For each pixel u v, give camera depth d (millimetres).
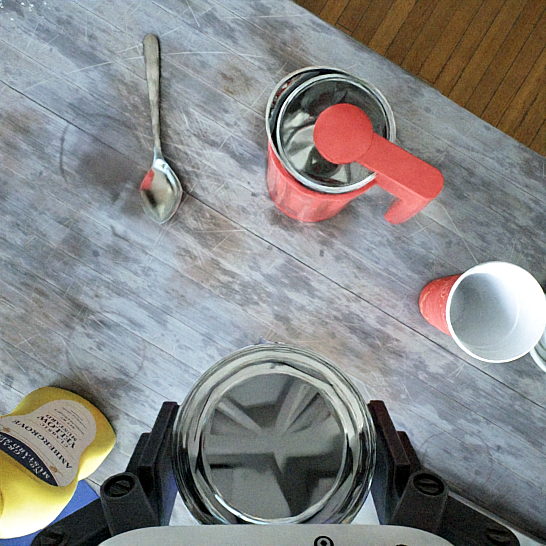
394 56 1321
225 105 455
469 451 458
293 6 456
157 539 114
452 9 1323
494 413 459
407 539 113
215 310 455
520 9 1326
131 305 454
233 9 455
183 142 454
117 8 453
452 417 458
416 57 1322
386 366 457
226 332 455
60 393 434
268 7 455
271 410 168
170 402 181
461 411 458
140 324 454
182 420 168
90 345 453
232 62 455
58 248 453
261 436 166
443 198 458
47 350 453
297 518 162
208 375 171
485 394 458
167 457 159
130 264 453
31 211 452
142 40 454
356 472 164
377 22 1320
